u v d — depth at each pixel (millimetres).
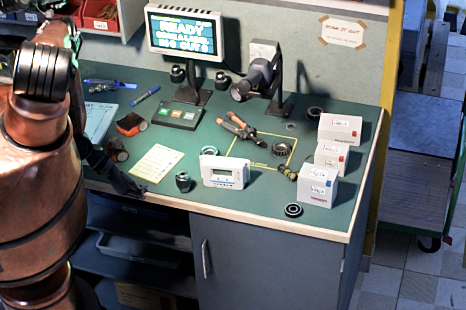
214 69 2474
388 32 2163
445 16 4345
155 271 2462
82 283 2028
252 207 1997
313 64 2331
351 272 2386
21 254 1527
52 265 1617
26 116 1409
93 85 2480
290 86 2418
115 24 2224
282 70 2238
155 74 2516
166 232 2276
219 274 2195
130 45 2523
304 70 2358
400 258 2929
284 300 2178
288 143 2203
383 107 2347
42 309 1787
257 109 2340
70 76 1389
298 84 2402
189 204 2021
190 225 2089
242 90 1868
